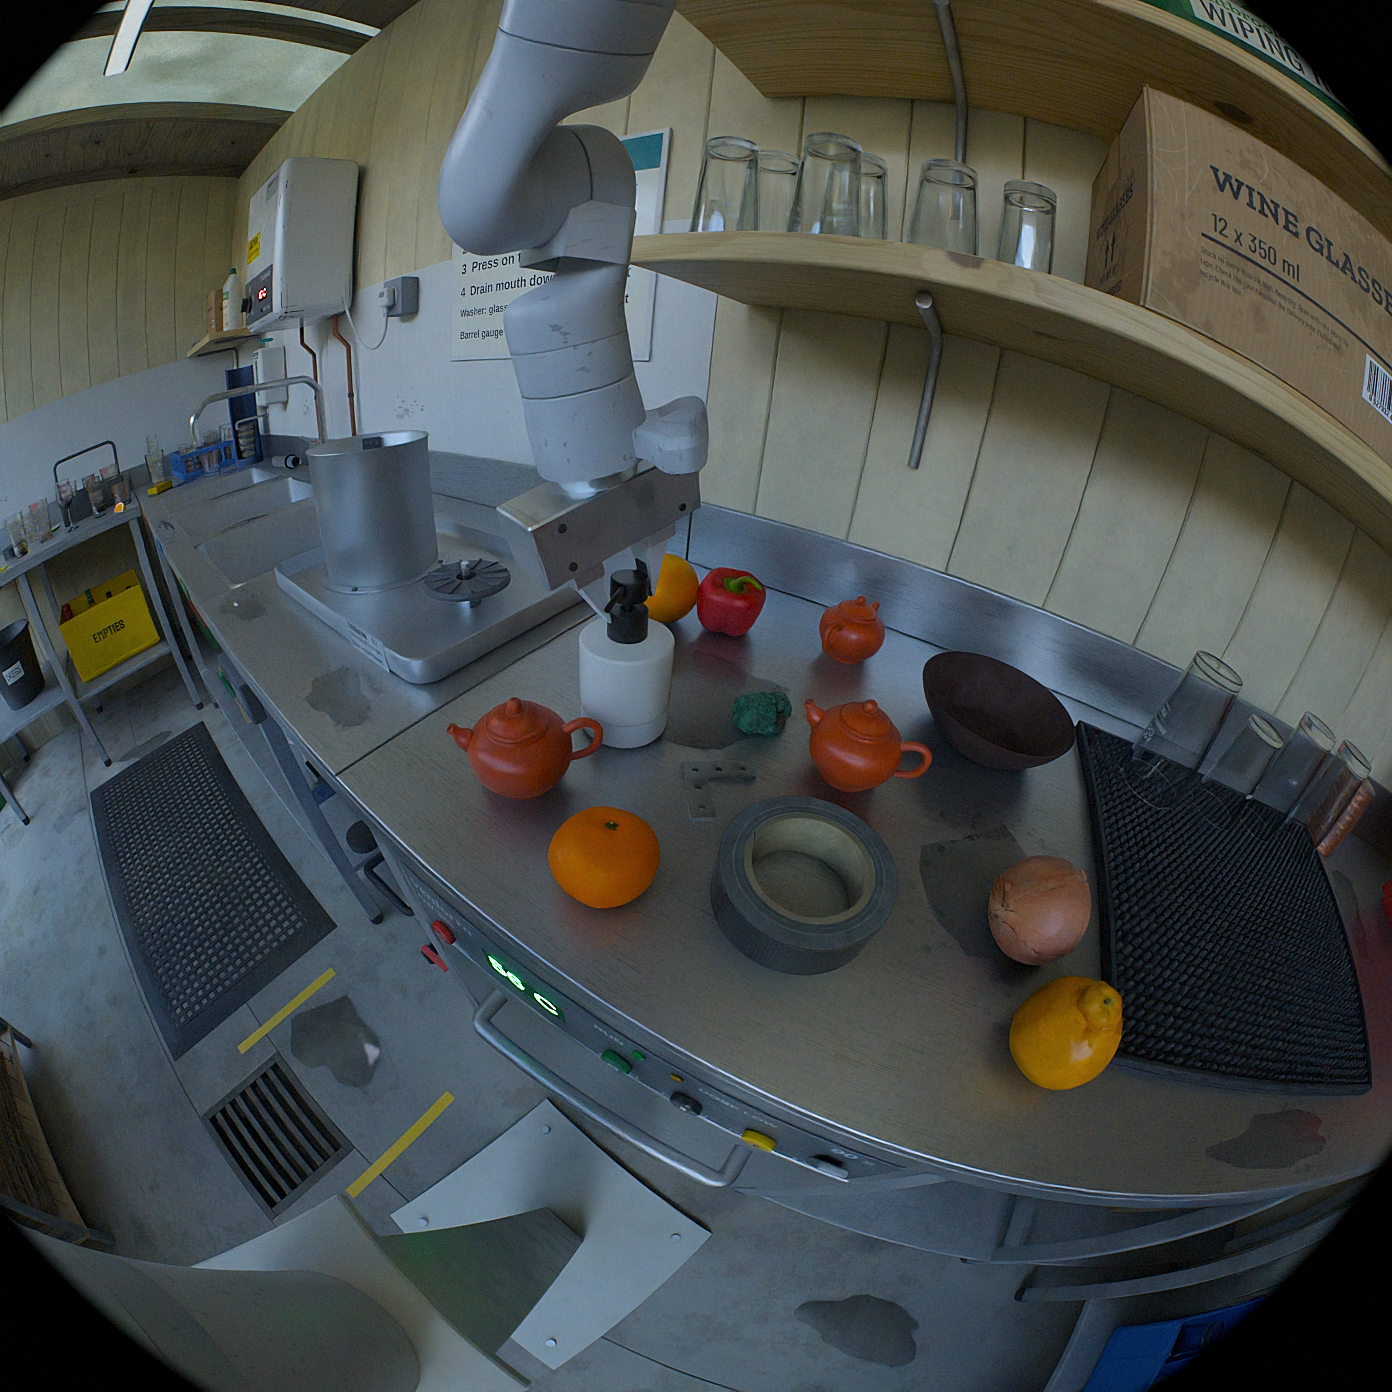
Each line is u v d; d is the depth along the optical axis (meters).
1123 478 0.429
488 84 0.114
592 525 0.307
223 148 0.810
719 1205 0.616
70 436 0.963
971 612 0.593
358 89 0.618
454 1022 0.892
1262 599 0.358
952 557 0.593
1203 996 0.198
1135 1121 0.144
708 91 0.426
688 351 0.646
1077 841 0.355
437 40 0.484
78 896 0.749
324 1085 0.682
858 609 0.550
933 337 0.444
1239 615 0.387
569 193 0.178
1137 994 0.219
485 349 0.814
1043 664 0.563
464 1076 0.792
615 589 0.373
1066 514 0.488
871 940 0.287
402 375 0.972
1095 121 0.208
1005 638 0.580
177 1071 0.543
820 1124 0.198
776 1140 0.257
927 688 0.454
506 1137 0.690
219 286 1.291
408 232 0.781
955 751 0.455
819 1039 0.232
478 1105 0.744
